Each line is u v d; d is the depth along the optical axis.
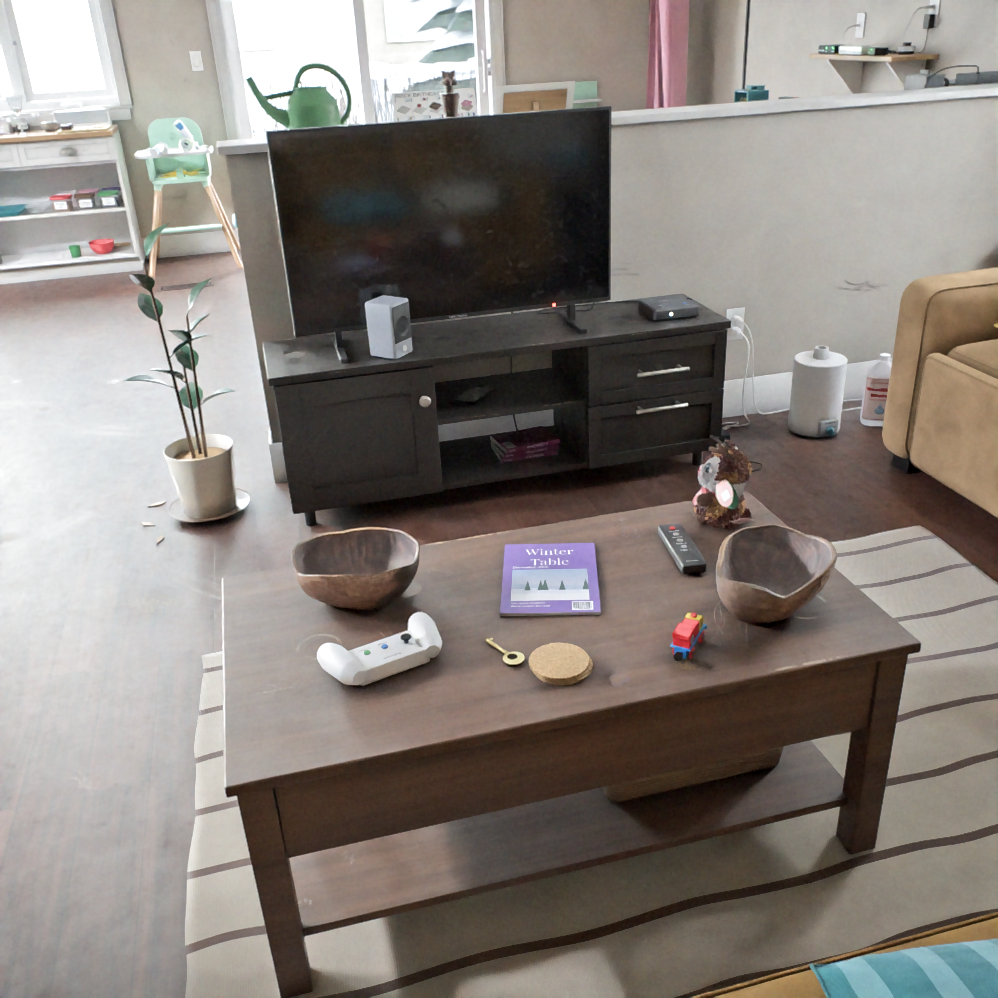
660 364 2.997
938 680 2.163
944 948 0.937
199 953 1.607
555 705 1.436
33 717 2.200
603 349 2.918
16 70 6.080
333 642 1.609
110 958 1.615
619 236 3.220
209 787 1.959
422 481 2.950
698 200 3.237
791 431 3.464
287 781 1.334
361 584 1.609
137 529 3.013
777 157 3.243
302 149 2.612
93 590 2.693
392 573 1.621
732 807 1.703
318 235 2.717
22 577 2.776
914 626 2.352
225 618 1.690
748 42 6.030
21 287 6.045
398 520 2.986
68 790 1.981
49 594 2.684
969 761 1.931
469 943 1.605
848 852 1.740
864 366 3.674
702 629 1.547
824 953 1.557
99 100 6.263
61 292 5.876
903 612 2.408
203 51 6.203
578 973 1.545
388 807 1.425
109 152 5.939
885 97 3.230
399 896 1.563
